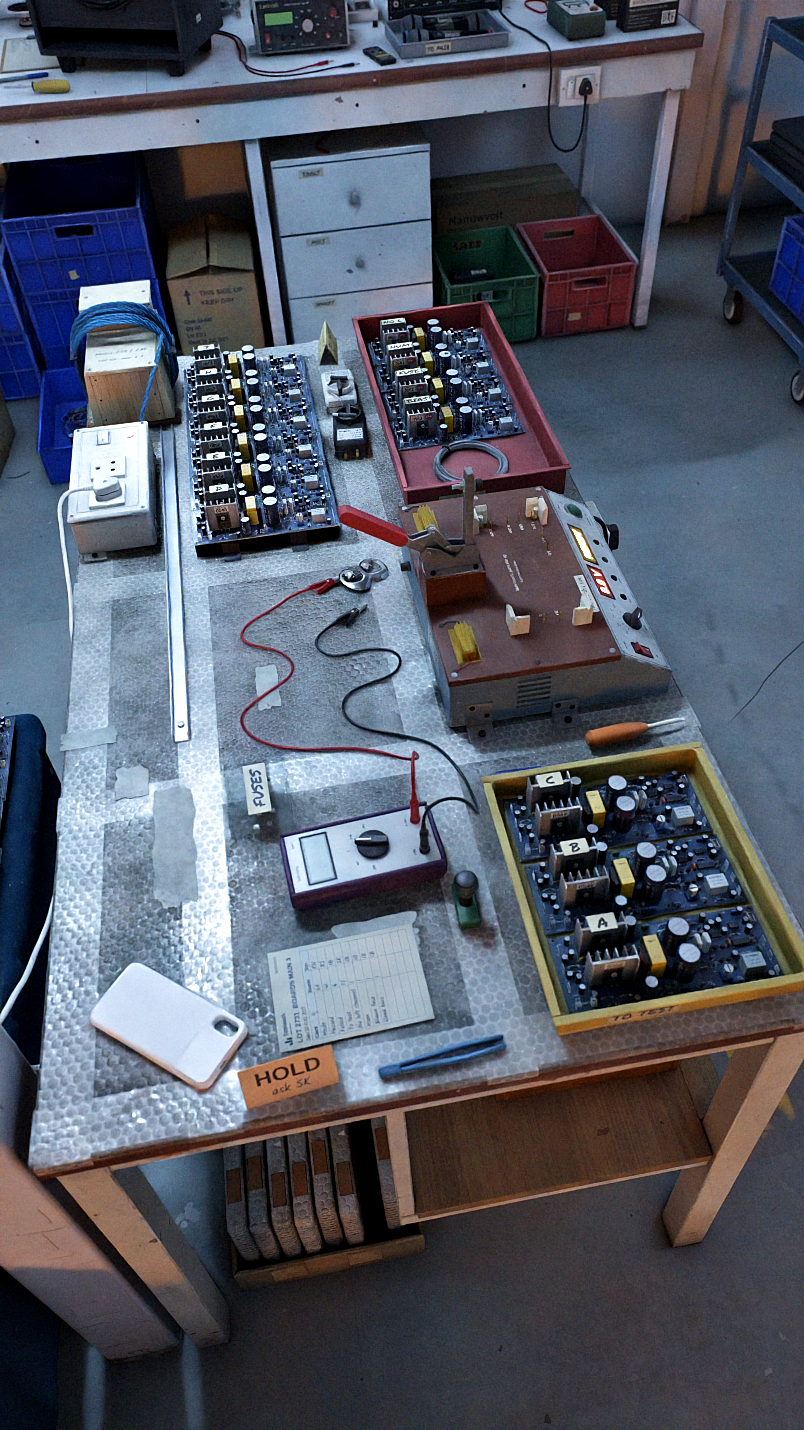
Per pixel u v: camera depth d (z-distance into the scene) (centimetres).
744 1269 148.6
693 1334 143.5
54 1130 90.6
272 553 145.5
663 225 394.3
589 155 363.2
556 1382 140.3
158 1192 159.2
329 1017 96.2
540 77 279.1
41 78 276.3
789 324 302.7
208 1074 92.1
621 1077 130.0
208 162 355.3
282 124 276.1
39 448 285.3
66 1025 97.3
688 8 348.1
